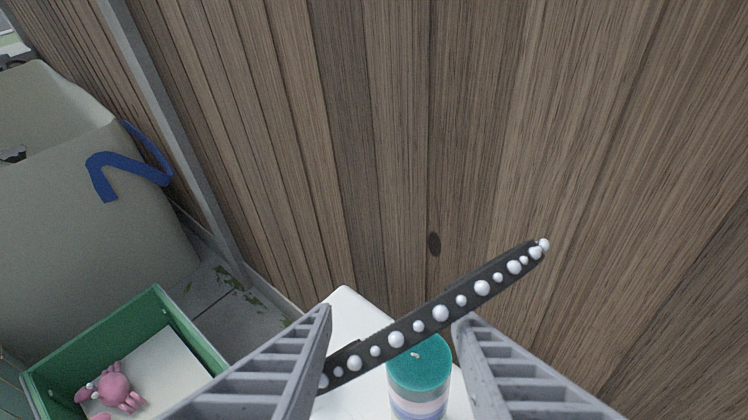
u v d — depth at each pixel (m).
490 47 0.371
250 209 1.131
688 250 0.348
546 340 0.554
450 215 0.546
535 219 0.447
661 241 0.361
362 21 0.460
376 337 0.138
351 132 0.596
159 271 1.594
